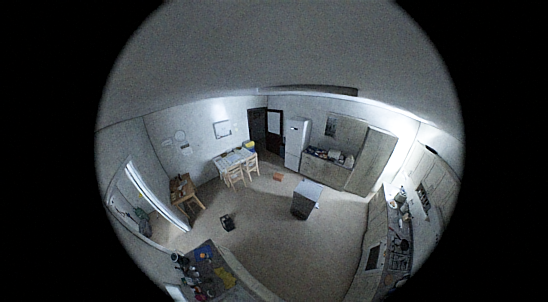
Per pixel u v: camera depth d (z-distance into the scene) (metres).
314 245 1.406
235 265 0.784
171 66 0.152
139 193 0.925
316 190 1.790
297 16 0.083
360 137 2.046
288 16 0.084
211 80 0.480
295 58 0.275
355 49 0.141
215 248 0.764
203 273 0.418
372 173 1.953
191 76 0.307
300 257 1.216
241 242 1.446
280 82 0.813
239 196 2.525
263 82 0.801
